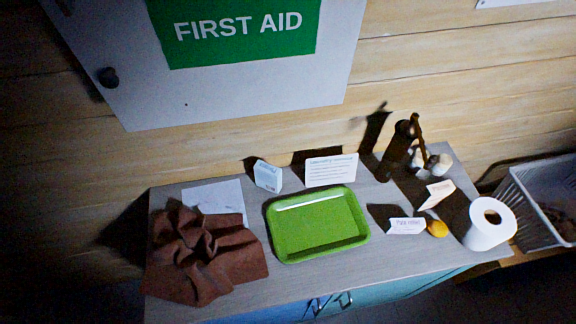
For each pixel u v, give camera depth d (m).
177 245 0.742
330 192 0.873
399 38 0.615
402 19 0.579
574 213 1.300
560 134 1.125
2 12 0.439
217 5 0.347
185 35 0.369
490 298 1.538
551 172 1.264
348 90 0.711
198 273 0.724
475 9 0.593
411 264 0.782
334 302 1.027
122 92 0.421
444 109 0.850
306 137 0.832
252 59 0.417
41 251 1.090
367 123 0.834
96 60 0.374
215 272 0.711
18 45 0.481
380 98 0.757
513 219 0.750
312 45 0.417
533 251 1.165
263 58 0.419
